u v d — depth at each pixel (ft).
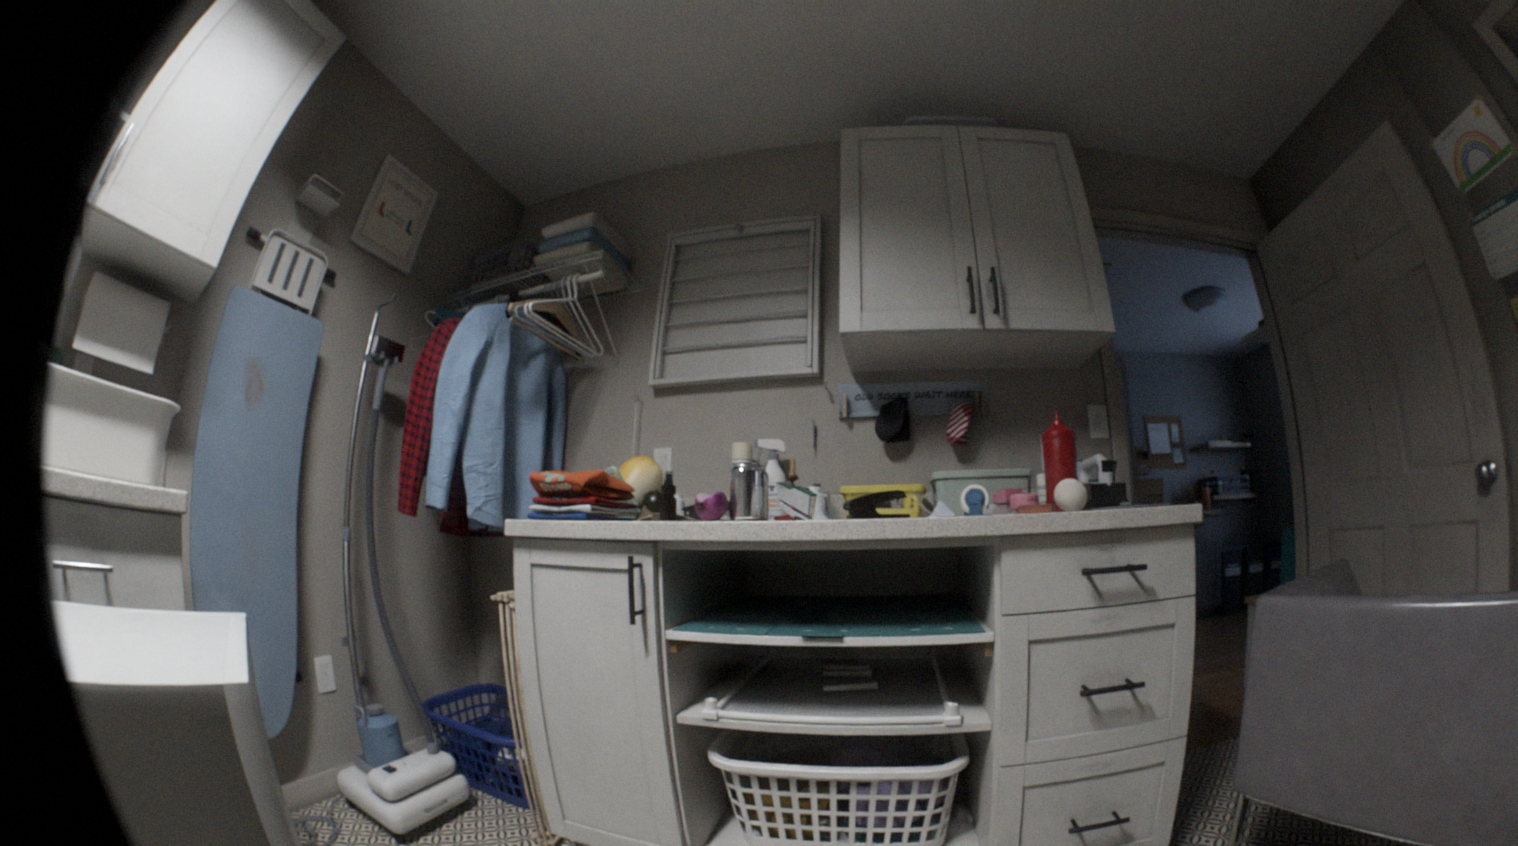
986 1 3.210
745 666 4.193
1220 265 7.733
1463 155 1.489
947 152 4.127
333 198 2.275
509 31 2.634
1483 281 1.773
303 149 1.647
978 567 3.407
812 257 5.005
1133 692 2.649
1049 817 2.562
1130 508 2.707
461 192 4.213
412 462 3.181
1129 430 9.708
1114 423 4.738
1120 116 4.574
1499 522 1.674
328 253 2.423
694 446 4.952
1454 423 2.216
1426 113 1.713
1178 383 12.751
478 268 4.479
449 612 4.411
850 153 4.170
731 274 5.152
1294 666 1.996
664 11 3.065
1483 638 0.921
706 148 5.279
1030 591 2.747
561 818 2.643
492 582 4.871
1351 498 3.719
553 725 2.773
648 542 2.888
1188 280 8.538
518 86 3.410
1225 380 12.693
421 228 3.648
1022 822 2.568
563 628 2.864
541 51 3.065
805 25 3.539
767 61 3.981
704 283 5.156
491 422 3.679
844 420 4.912
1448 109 1.405
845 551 4.702
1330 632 1.820
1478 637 0.951
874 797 2.853
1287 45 2.633
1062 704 2.669
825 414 4.929
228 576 1.353
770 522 2.787
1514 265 1.333
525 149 4.447
